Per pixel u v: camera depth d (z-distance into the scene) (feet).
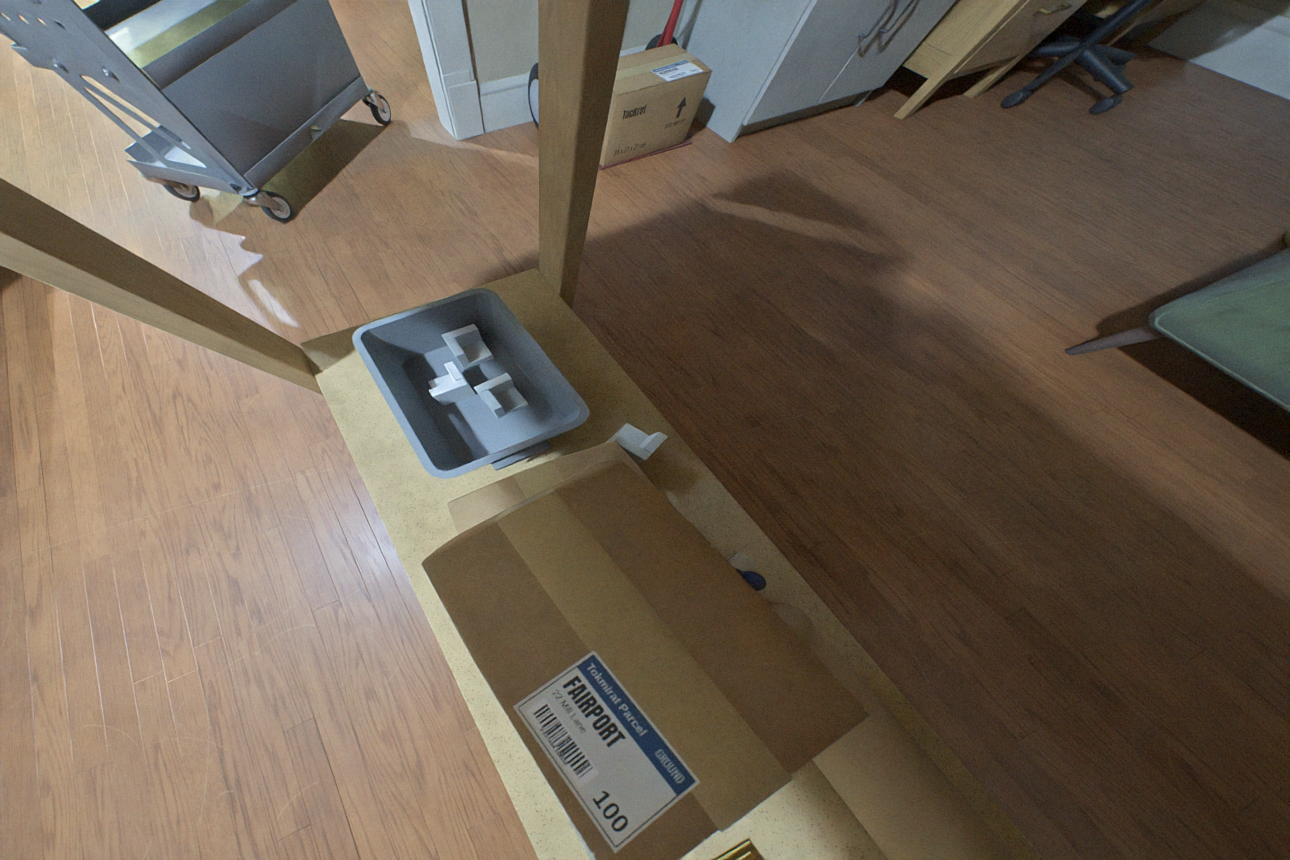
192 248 3.178
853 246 3.117
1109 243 3.105
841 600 2.052
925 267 3.017
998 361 2.656
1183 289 2.903
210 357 2.731
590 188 1.302
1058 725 1.824
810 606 1.378
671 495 1.548
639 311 2.864
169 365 2.707
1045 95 3.972
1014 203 3.308
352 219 3.321
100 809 1.731
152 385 2.641
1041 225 3.195
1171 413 2.483
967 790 1.168
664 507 0.678
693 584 0.622
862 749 0.963
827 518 2.230
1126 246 3.090
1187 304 2.084
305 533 2.223
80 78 2.257
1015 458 2.369
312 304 2.922
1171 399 2.524
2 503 2.311
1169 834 1.664
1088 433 2.432
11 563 2.169
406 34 4.626
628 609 0.608
